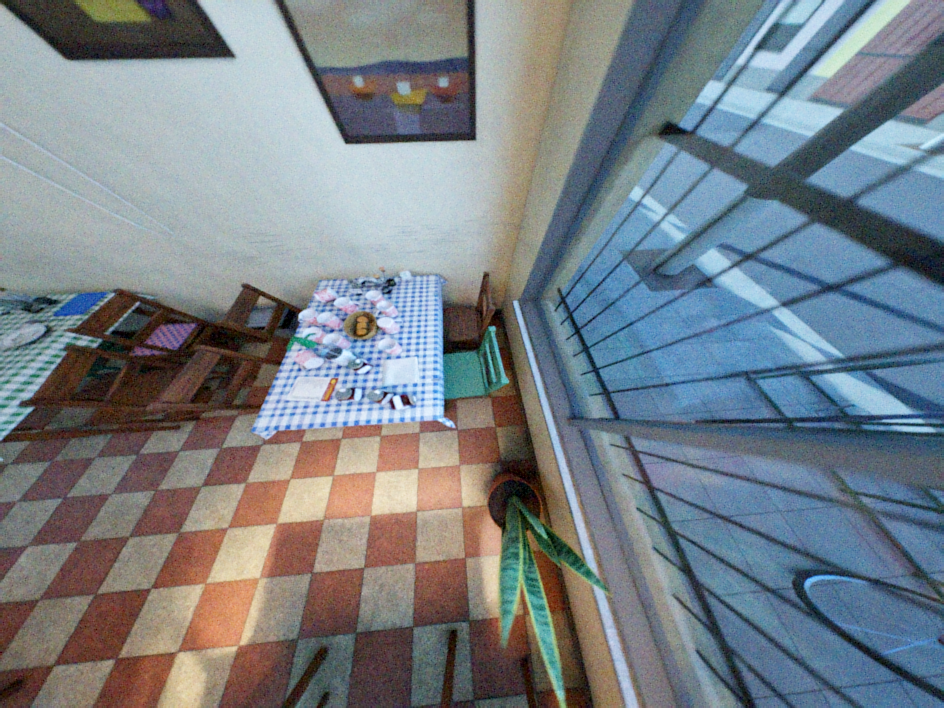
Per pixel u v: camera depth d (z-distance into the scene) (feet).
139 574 3.606
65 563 3.685
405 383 3.021
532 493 3.548
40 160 2.279
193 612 3.371
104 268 3.792
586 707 2.885
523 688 2.970
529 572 2.356
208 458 4.557
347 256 3.931
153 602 3.431
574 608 3.028
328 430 4.853
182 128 2.118
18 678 3.042
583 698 2.923
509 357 5.787
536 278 3.353
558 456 2.642
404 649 3.161
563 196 2.063
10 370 3.176
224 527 3.934
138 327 5.946
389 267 4.301
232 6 1.525
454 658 2.877
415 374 3.082
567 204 2.148
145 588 3.517
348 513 4.036
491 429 4.842
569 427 2.762
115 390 3.227
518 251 3.833
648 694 1.671
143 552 3.756
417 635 3.231
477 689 2.968
